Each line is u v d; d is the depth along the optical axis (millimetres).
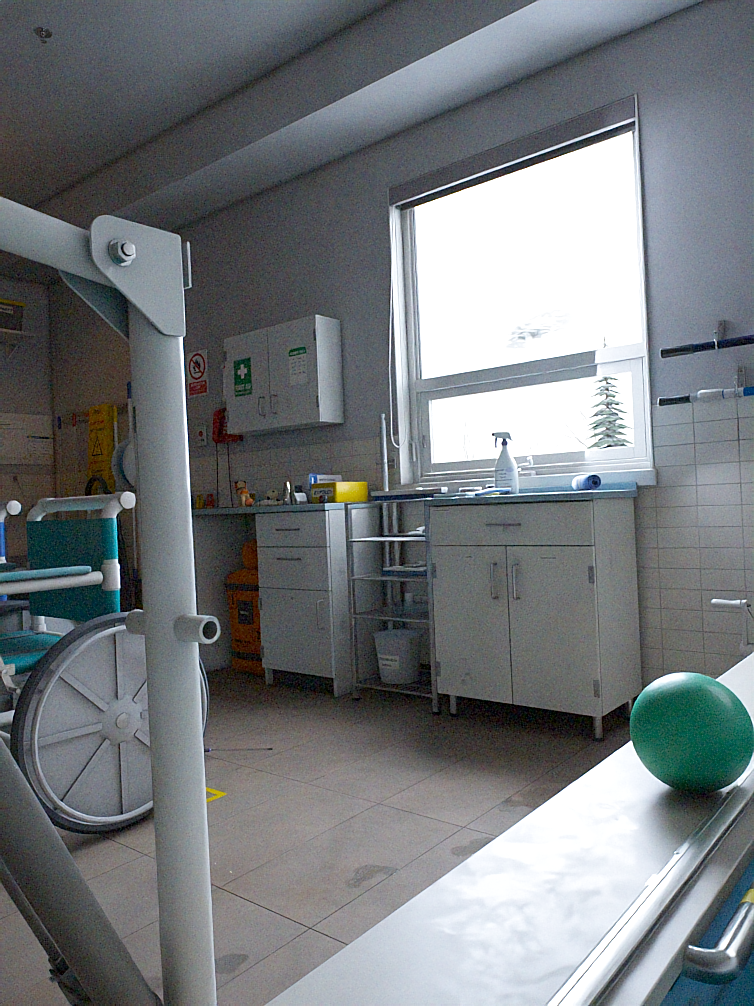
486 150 3407
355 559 3663
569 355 3279
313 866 1873
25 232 749
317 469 4107
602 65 3061
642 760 1173
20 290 5726
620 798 1161
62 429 5801
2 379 5597
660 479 2948
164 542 859
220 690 3753
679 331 2894
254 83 3741
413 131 3659
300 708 3352
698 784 1118
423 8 3095
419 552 3688
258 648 4027
